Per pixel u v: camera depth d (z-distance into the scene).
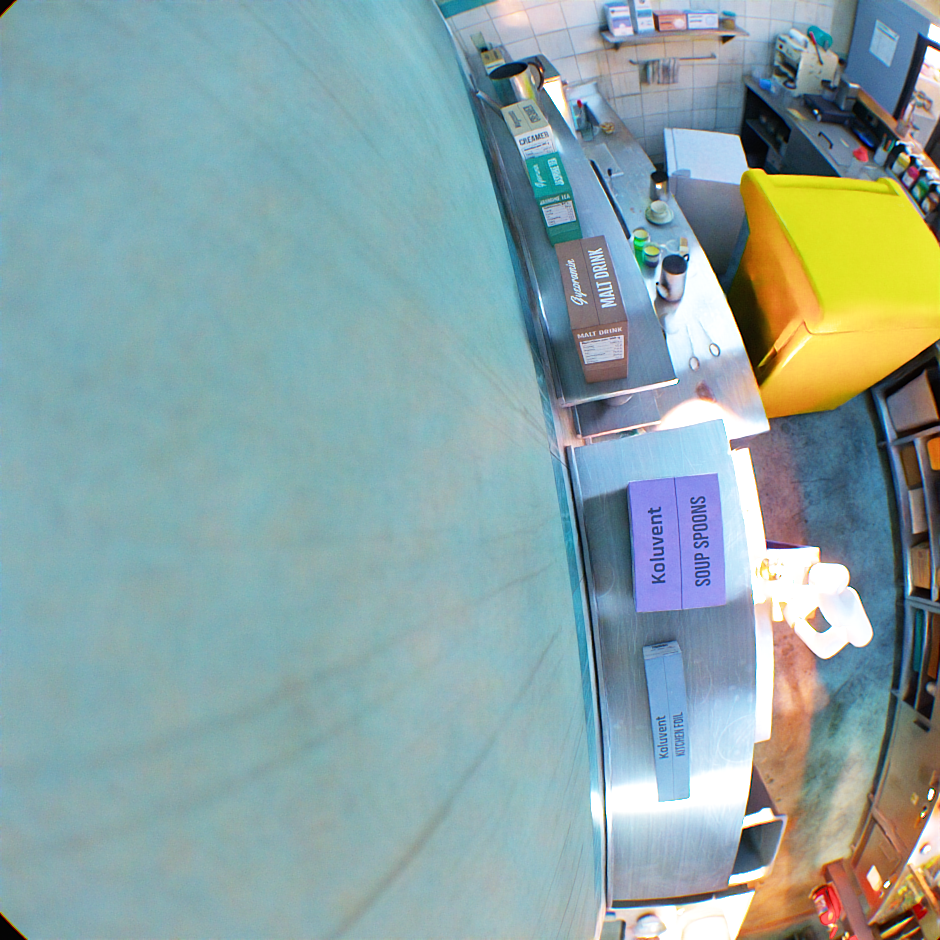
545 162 0.576
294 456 0.093
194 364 0.066
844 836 0.991
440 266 0.233
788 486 1.775
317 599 0.090
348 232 0.132
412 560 0.138
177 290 0.062
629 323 0.633
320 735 0.076
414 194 0.211
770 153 1.622
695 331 1.293
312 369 0.105
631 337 0.629
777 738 1.515
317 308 0.110
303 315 0.103
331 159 0.124
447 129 0.360
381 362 0.144
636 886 0.476
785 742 1.484
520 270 0.671
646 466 0.649
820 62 0.718
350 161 0.138
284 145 0.095
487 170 0.613
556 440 0.607
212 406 0.070
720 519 0.479
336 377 0.116
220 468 0.070
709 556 0.478
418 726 0.114
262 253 0.088
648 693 0.551
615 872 0.506
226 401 0.074
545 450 0.480
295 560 0.086
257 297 0.086
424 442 0.167
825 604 0.720
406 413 0.156
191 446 0.064
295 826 0.056
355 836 0.070
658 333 0.612
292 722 0.070
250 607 0.070
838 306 0.746
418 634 0.130
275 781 0.058
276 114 0.089
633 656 0.607
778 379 1.261
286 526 0.086
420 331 0.185
